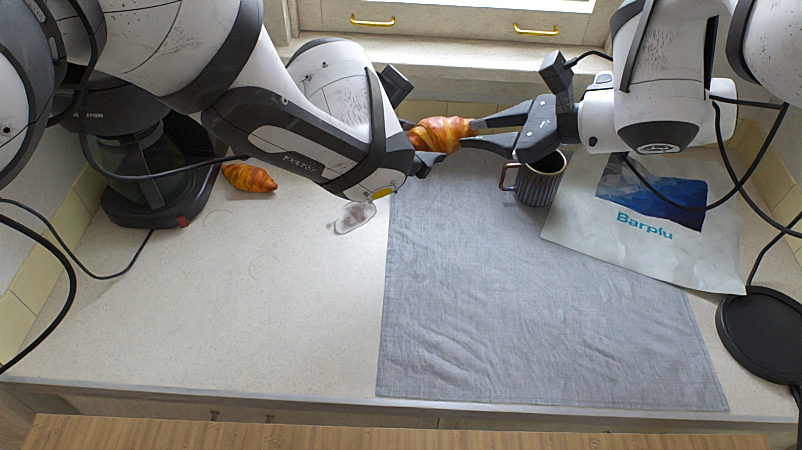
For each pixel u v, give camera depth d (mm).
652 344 832
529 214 1007
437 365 796
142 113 768
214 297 862
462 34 1023
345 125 457
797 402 767
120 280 877
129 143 803
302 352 804
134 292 862
